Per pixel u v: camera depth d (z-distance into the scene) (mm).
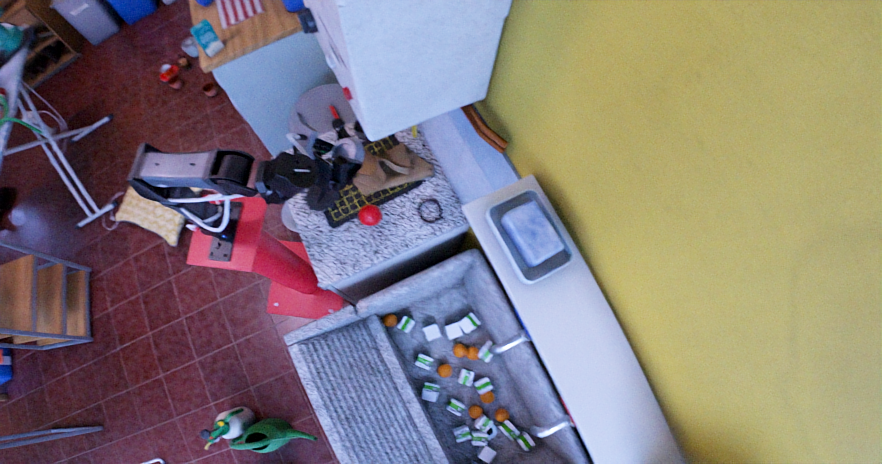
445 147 965
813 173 179
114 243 1944
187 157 594
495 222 554
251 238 1036
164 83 2298
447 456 1105
